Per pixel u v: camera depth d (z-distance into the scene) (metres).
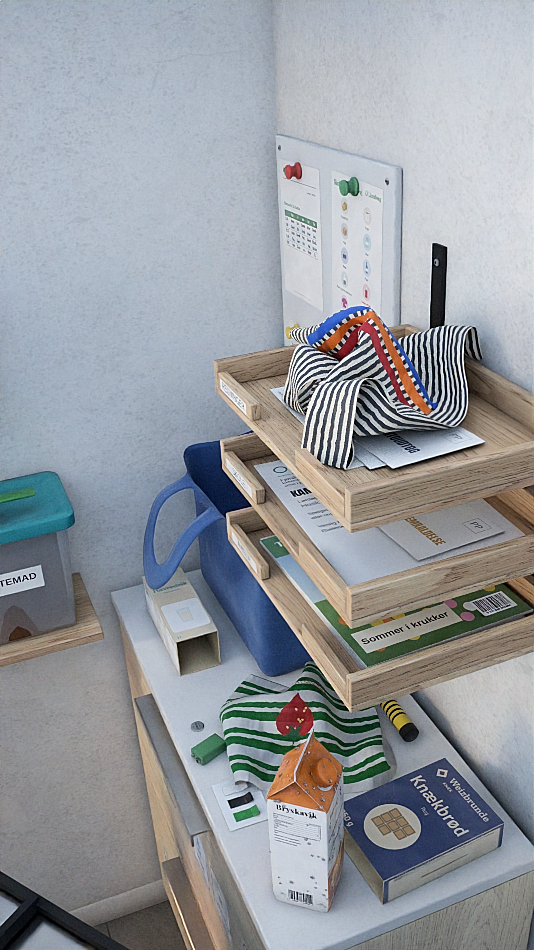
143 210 1.387
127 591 1.648
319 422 0.880
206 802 1.205
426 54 0.982
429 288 1.091
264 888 1.082
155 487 1.607
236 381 1.034
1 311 1.372
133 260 1.415
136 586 1.660
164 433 1.568
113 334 1.455
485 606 0.997
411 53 1.009
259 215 1.461
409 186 1.080
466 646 0.911
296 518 1.001
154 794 1.790
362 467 0.876
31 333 1.404
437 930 1.084
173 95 1.329
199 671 1.442
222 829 1.164
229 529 1.167
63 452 1.511
